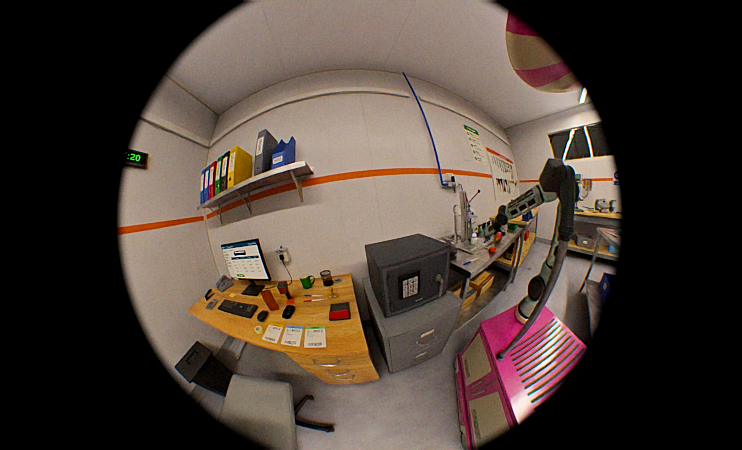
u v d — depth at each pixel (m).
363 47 0.478
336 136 0.955
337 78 0.845
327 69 0.764
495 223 0.494
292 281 0.965
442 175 1.178
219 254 0.770
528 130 0.819
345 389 0.368
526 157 1.245
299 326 0.473
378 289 0.612
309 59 0.508
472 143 1.253
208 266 0.602
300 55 0.399
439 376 0.365
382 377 0.497
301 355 0.327
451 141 1.176
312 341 0.387
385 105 0.995
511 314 0.273
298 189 0.892
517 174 1.729
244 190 0.733
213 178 0.480
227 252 0.647
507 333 0.191
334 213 1.020
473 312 0.775
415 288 0.567
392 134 1.042
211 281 0.576
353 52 0.547
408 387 0.347
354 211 1.049
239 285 0.745
